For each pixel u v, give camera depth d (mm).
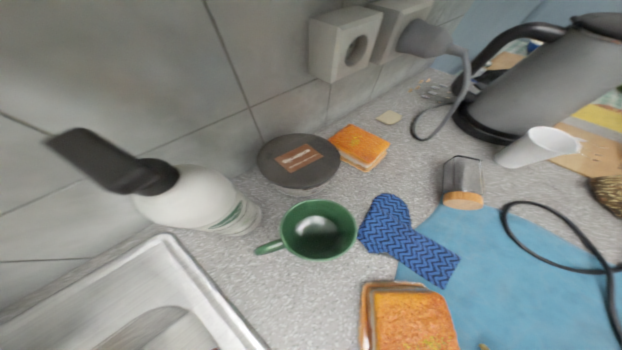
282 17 179
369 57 253
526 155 323
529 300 245
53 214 181
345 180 343
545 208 316
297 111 309
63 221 193
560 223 306
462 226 298
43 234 190
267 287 248
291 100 278
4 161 131
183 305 233
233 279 252
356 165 354
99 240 244
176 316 331
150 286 244
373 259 269
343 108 410
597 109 592
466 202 284
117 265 256
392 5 223
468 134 417
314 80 278
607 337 225
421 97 490
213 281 249
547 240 288
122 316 226
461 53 229
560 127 430
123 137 169
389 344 190
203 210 149
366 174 351
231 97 209
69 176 165
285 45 203
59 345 211
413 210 313
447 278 255
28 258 199
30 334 215
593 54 253
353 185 337
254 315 231
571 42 264
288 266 262
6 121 118
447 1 351
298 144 294
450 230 294
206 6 139
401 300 211
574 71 272
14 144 128
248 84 211
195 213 146
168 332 340
